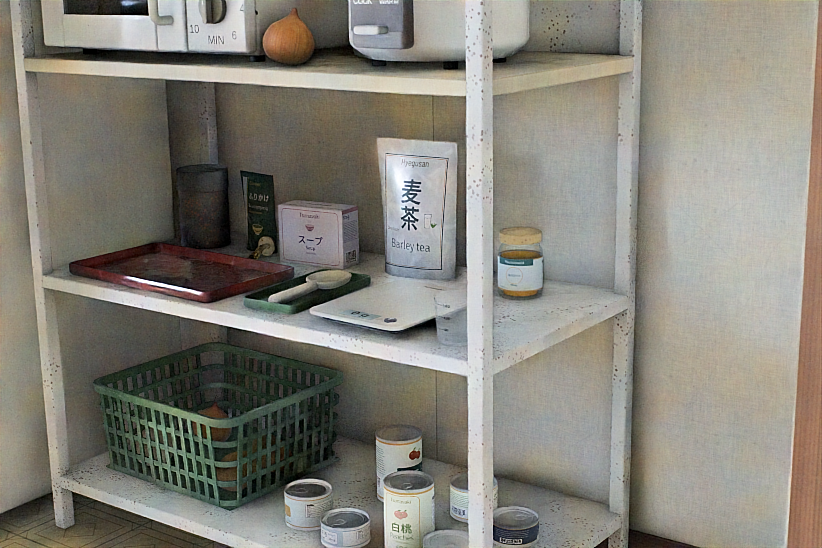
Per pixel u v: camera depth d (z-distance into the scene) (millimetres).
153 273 2143
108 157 2352
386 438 2108
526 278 1944
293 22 1806
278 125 2371
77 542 2219
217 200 2318
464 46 1687
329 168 2320
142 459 2204
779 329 1876
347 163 2293
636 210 1955
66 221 2293
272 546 1968
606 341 2053
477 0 1549
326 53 2037
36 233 2145
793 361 1873
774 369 1893
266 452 2135
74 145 2286
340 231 2149
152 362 2349
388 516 1920
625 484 2051
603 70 1816
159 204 2469
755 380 1915
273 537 1999
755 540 1968
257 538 1996
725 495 1983
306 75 1732
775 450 1918
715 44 1846
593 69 1792
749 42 1816
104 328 2397
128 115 2378
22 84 2088
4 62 2145
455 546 1841
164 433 2144
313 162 2339
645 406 2035
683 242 1939
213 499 2112
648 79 1919
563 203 2048
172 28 1908
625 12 1878
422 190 2068
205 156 2447
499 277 1967
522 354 1735
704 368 1961
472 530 1720
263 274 2124
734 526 1984
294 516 2022
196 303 1969
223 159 2472
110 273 2087
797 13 1767
